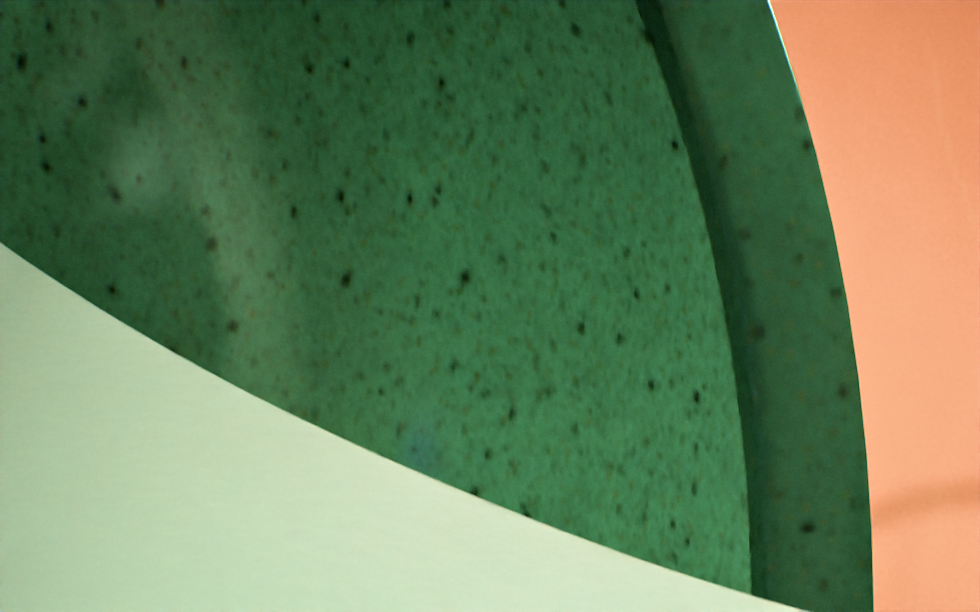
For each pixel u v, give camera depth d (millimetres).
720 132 180
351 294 211
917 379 229
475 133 201
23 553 63
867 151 231
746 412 180
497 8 196
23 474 67
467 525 69
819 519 177
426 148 204
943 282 230
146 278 220
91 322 78
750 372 179
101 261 221
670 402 188
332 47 207
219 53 213
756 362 179
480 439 205
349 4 205
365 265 210
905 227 231
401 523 69
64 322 78
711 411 184
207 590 63
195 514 67
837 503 177
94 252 221
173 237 219
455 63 200
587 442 196
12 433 69
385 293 210
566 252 196
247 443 71
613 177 190
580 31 189
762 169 180
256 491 69
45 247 222
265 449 71
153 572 64
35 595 62
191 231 218
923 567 228
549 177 196
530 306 200
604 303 193
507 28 195
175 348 220
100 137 219
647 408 191
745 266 179
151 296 220
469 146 201
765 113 180
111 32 216
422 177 205
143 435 71
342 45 207
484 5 196
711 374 183
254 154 214
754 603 69
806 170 180
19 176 222
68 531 65
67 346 76
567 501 198
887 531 228
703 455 185
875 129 231
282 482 69
